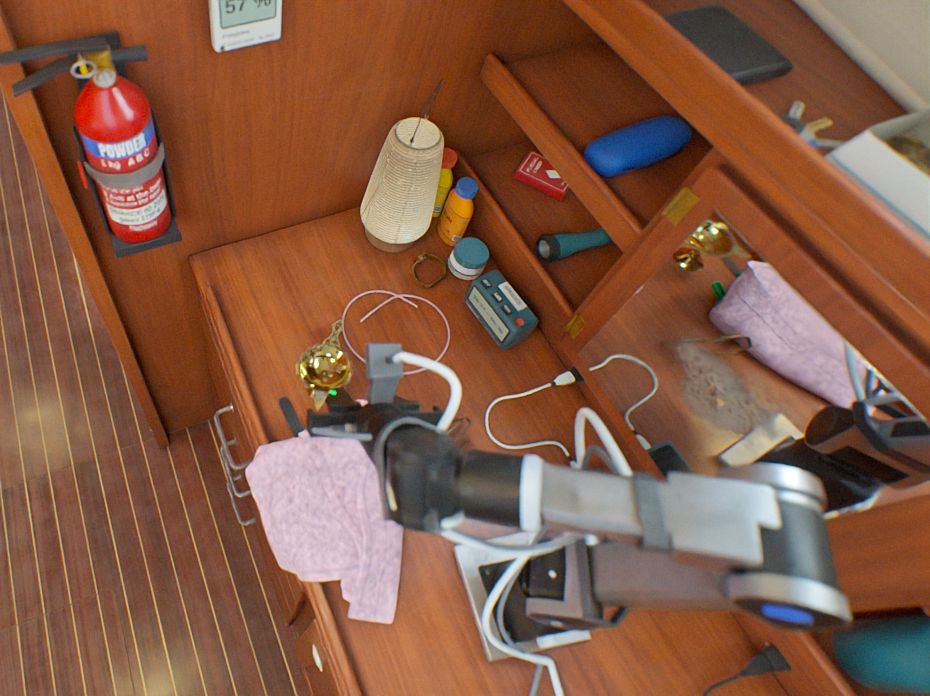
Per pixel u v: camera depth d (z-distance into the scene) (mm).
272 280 1066
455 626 783
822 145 588
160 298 1177
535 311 1017
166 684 1413
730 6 711
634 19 663
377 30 837
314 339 1005
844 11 659
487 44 932
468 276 1056
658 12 705
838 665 724
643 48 663
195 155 907
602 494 475
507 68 975
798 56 663
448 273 1076
